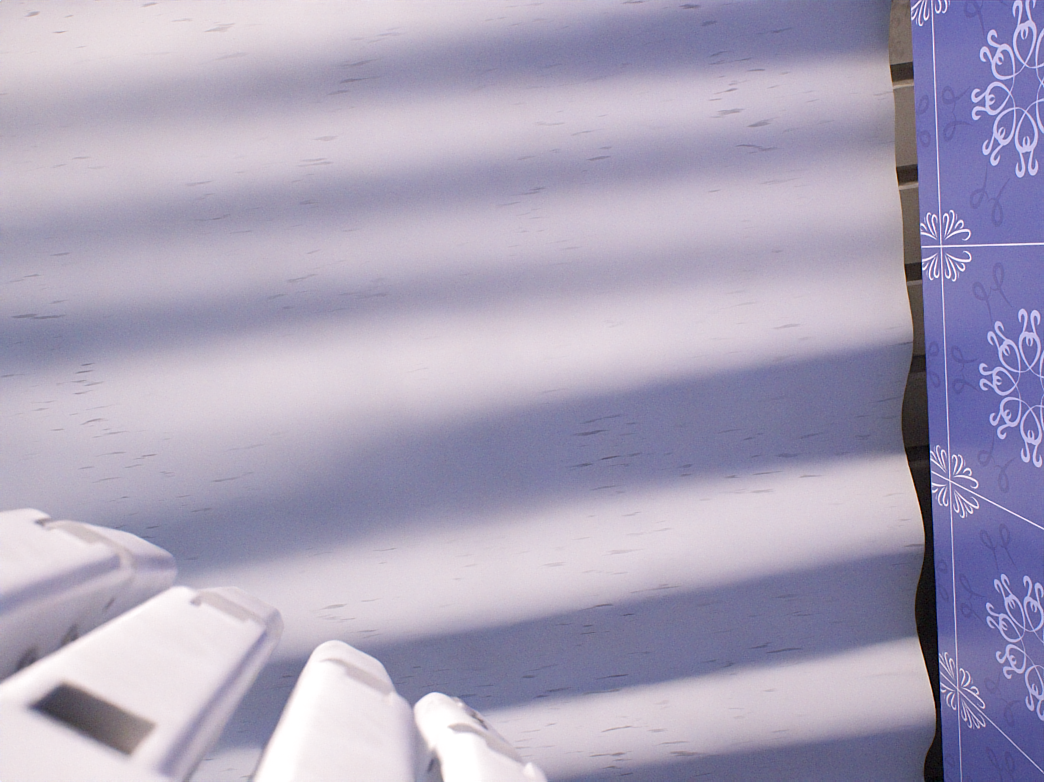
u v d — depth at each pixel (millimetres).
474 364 422
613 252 412
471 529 449
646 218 410
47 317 417
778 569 438
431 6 383
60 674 54
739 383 421
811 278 415
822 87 398
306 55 387
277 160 399
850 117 400
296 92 393
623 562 442
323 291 417
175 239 409
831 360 417
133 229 406
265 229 409
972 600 393
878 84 398
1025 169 306
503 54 389
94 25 389
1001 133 318
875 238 410
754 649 464
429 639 447
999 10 308
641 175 406
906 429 670
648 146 401
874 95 398
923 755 472
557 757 460
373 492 440
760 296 417
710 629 459
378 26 384
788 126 400
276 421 427
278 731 71
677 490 445
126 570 88
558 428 429
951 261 367
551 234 411
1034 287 311
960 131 345
